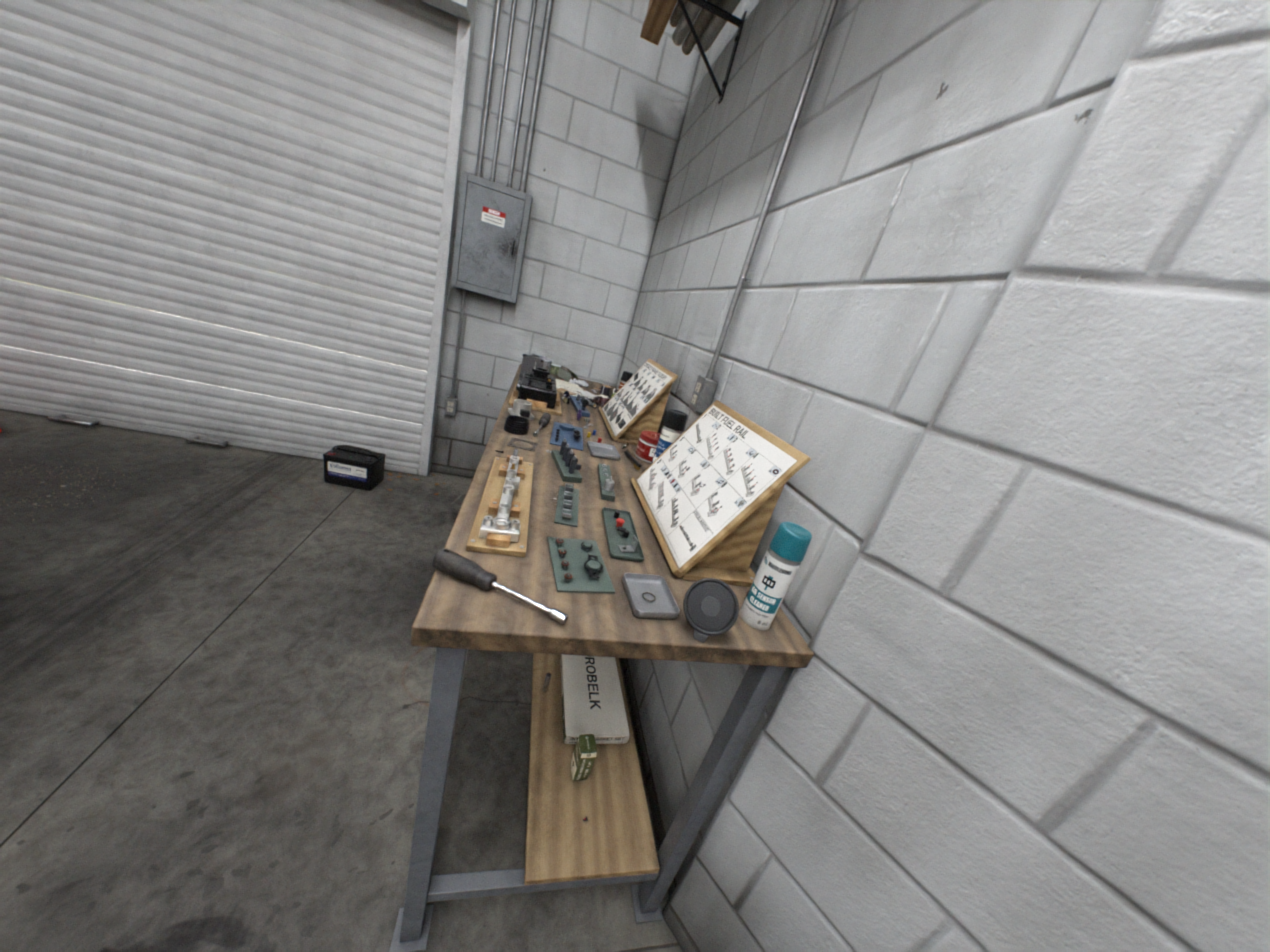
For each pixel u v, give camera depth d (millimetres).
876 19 856
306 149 2033
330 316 2312
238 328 2260
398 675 1401
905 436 624
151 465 2087
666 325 1926
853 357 754
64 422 2228
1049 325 472
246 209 2075
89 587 1398
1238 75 376
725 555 831
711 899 886
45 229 1968
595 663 1392
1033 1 552
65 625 1264
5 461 1841
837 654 664
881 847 633
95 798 936
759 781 783
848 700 655
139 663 1221
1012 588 506
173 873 864
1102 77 463
